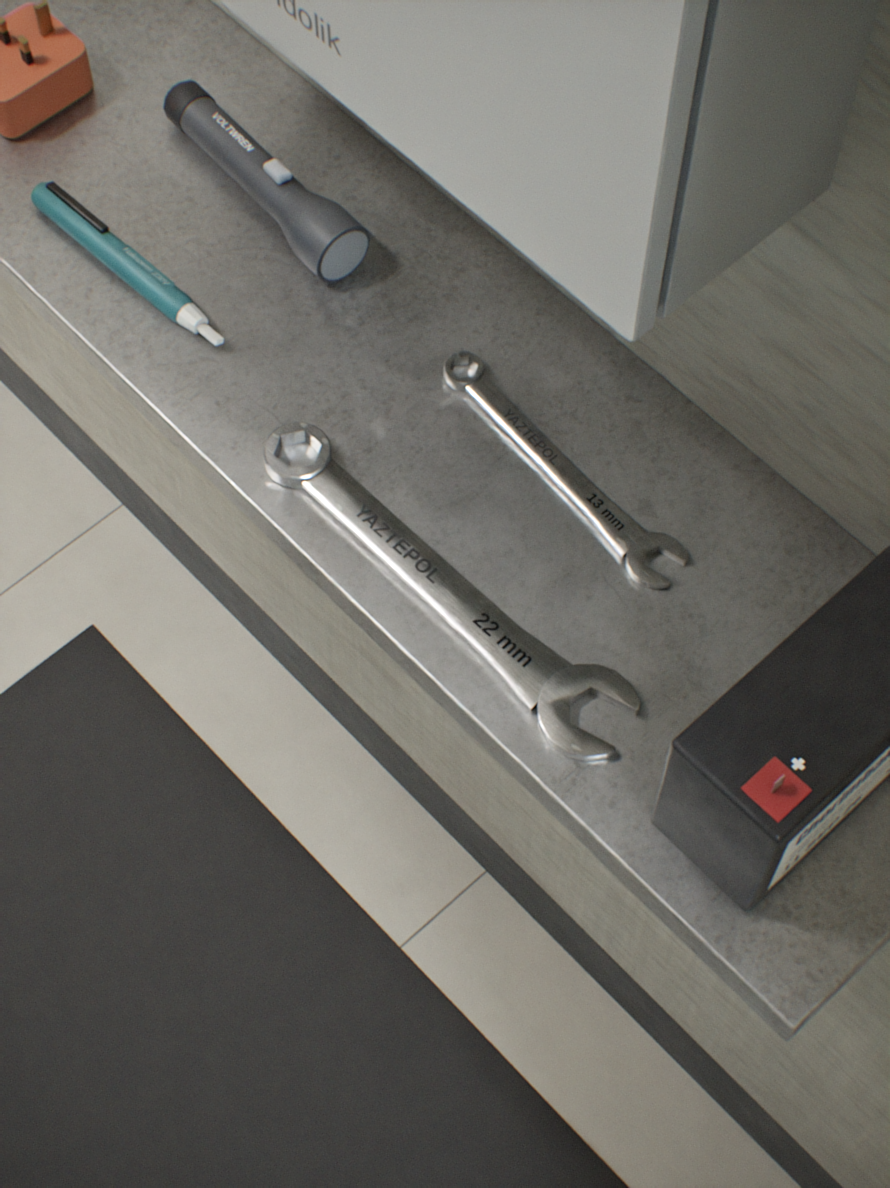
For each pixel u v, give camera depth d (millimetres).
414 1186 1774
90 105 1130
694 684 945
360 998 1862
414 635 958
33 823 1949
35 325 1954
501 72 733
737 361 970
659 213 717
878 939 881
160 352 1042
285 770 1985
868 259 835
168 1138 1794
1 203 1093
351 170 1106
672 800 867
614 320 786
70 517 2133
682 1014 1727
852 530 986
